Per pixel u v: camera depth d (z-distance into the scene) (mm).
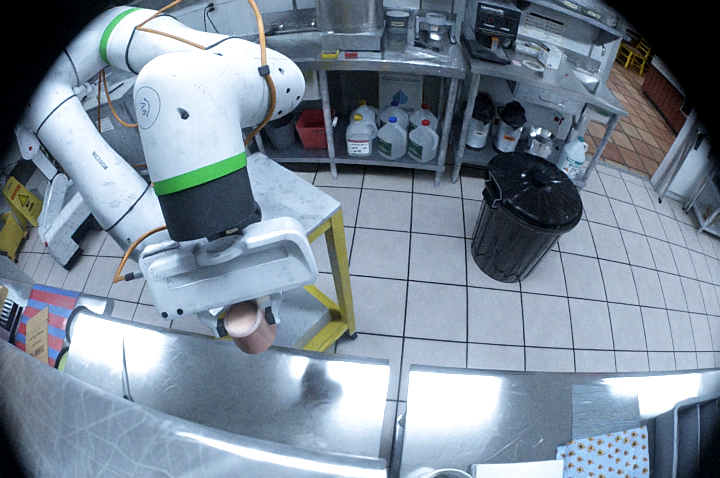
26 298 946
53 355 830
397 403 1503
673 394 597
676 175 1863
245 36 1613
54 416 61
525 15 1276
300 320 1352
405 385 1538
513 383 662
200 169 269
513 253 1497
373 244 1888
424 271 1802
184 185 271
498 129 1772
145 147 256
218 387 659
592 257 1819
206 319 387
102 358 687
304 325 1342
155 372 673
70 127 363
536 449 593
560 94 1289
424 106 1788
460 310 1695
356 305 1727
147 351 696
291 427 622
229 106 272
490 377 672
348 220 1969
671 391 602
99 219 482
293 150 1992
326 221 831
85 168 416
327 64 1342
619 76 3376
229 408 639
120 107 1467
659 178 2031
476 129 1748
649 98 3078
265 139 2160
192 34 328
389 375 1562
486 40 1242
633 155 2348
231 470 58
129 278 340
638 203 2047
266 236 341
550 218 1239
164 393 651
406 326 1668
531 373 673
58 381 66
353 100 2106
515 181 1316
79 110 372
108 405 64
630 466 517
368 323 1682
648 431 567
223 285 364
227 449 60
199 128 253
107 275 1880
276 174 888
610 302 1675
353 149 1885
